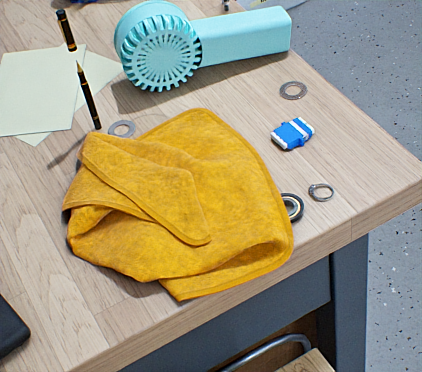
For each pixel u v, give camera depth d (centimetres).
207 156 75.8
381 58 225.8
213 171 71.7
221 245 66.7
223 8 94.3
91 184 73.4
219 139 76.9
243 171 72.3
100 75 88.5
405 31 233.0
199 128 79.2
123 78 87.5
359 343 92.3
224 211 69.8
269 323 80.5
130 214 69.5
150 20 79.5
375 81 219.2
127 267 66.1
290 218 68.7
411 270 173.1
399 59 224.3
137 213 69.4
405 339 161.4
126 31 80.4
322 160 74.1
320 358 76.3
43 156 80.3
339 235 69.7
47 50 93.4
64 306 66.5
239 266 66.4
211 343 77.3
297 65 84.6
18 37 96.4
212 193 70.6
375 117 209.0
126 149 77.0
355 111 78.2
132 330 63.8
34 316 66.2
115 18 96.2
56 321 65.5
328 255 78.0
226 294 66.5
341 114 78.2
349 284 82.3
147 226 68.7
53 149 80.8
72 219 70.7
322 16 244.4
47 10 99.8
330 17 243.4
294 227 68.9
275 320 80.7
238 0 236.0
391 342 161.3
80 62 90.7
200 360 78.2
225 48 83.0
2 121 85.1
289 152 75.5
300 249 67.9
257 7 243.0
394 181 70.9
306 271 77.8
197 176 71.3
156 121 81.6
